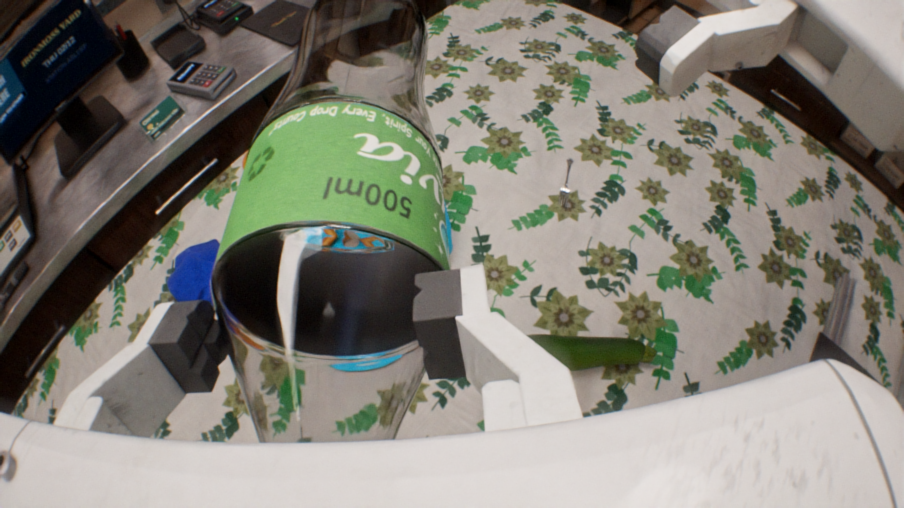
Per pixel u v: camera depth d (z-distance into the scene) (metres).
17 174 0.689
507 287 0.641
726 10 0.117
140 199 0.760
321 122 0.114
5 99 0.533
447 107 0.826
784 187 0.703
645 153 0.750
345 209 0.096
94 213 0.659
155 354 0.086
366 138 0.114
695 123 0.785
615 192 0.712
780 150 0.748
